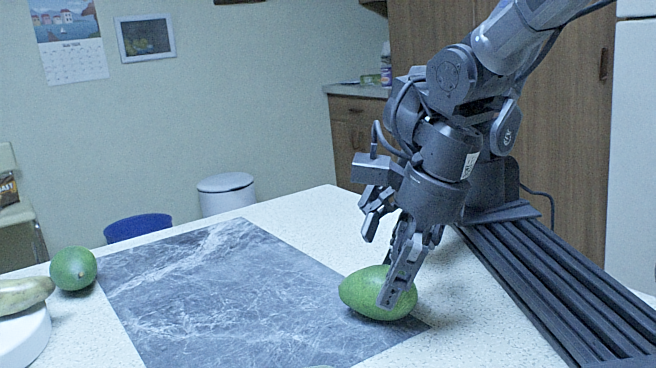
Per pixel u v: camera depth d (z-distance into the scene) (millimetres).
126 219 2825
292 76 3240
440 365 584
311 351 632
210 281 839
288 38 3180
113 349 682
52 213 2679
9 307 698
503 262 735
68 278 808
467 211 916
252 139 3178
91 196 2761
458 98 531
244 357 634
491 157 880
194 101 2953
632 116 1605
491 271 763
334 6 3303
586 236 2058
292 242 960
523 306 660
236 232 1034
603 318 593
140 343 687
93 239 2805
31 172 2596
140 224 2861
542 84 2064
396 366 591
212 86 2991
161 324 727
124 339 702
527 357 582
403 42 2667
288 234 1000
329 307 725
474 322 658
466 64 514
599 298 657
